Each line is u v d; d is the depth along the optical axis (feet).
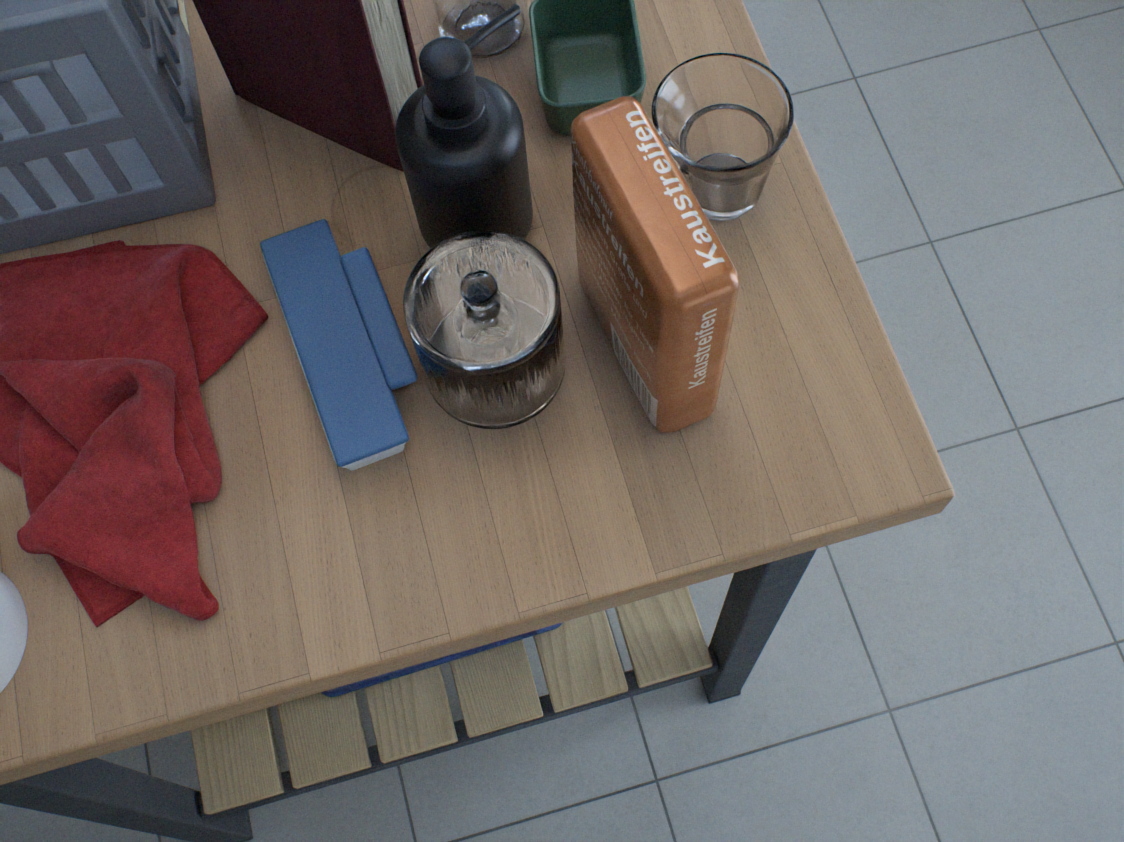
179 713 2.360
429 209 2.476
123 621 2.433
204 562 2.472
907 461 2.491
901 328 5.704
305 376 2.541
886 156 6.061
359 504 2.505
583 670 4.454
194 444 2.509
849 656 5.142
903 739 5.006
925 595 5.226
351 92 2.593
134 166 2.814
